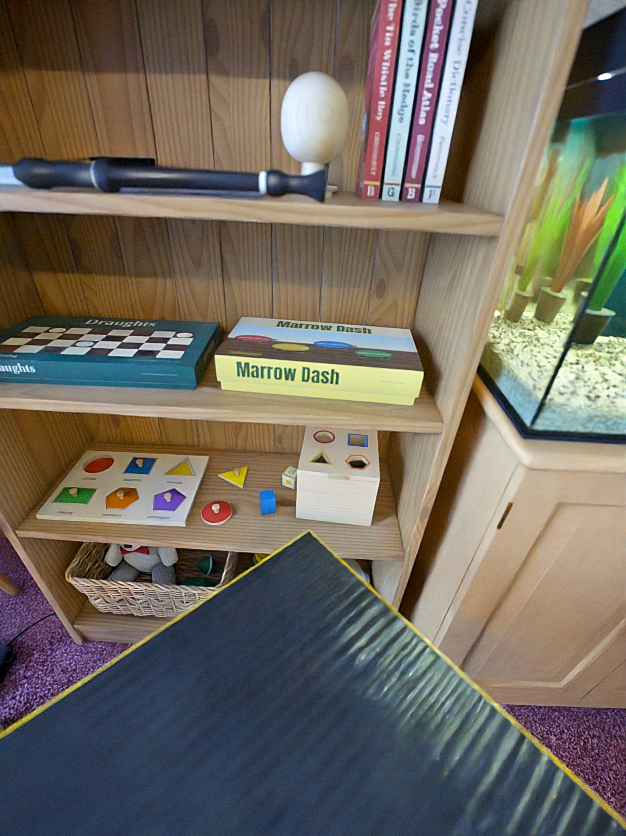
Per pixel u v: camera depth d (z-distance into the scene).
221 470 0.870
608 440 0.436
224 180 0.386
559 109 0.400
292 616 0.398
